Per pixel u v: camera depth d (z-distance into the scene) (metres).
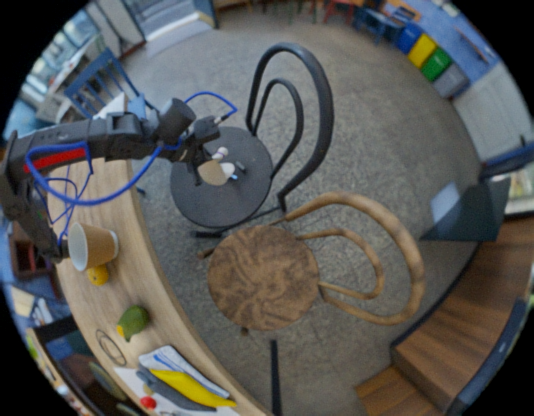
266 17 1.311
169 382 0.228
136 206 0.330
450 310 0.762
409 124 1.151
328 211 1.073
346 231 0.343
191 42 1.253
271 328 0.575
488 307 0.388
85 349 0.666
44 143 0.068
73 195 0.321
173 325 0.295
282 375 0.956
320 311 1.013
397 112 1.160
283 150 1.108
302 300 0.589
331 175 1.094
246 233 0.609
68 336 0.657
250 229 0.610
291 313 0.584
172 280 1.026
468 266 0.958
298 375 0.956
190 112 0.256
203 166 0.454
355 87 1.175
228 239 0.606
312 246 1.053
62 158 0.109
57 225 0.310
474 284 0.713
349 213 1.072
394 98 1.178
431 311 0.949
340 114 1.141
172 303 0.304
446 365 0.362
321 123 0.278
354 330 0.995
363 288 1.026
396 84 1.203
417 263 0.192
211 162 0.454
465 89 0.836
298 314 0.582
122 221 0.315
